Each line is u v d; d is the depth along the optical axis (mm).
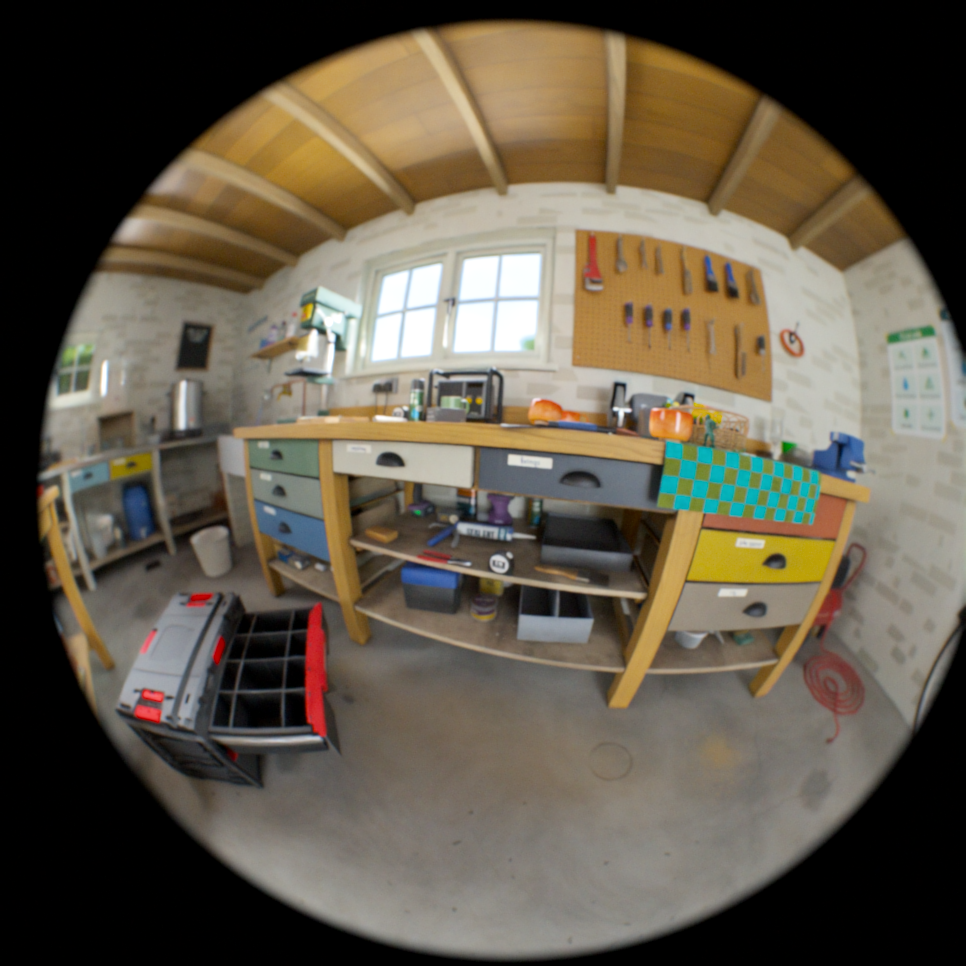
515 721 684
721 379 932
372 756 473
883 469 533
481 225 1009
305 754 392
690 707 659
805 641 717
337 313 1058
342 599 874
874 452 602
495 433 576
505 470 629
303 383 1445
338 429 669
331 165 503
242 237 694
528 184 887
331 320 1011
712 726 548
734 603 562
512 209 953
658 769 450
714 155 325
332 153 420
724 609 572
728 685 707
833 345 672
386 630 1045
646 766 472
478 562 809
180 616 366
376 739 536
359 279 1210
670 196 733
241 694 326
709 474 482
